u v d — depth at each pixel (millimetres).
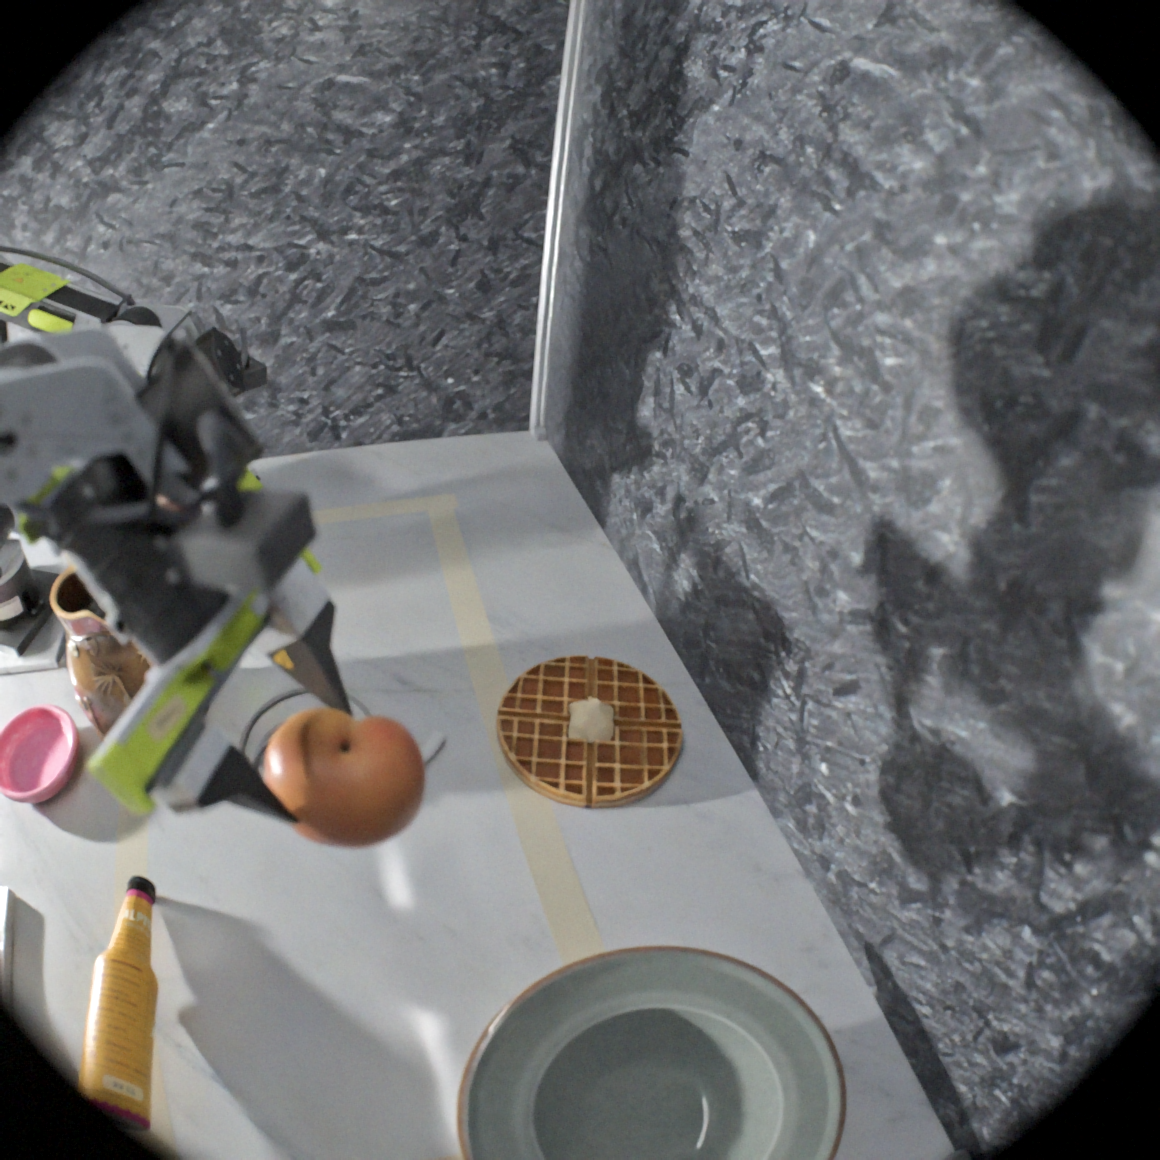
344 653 655
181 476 247
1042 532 266
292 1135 275
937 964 335
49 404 180
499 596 753
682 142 520
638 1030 359
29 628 565
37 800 413
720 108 449
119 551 234
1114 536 222
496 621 719
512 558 811
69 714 521
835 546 436
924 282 310
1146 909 185
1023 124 203
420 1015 377
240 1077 301
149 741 230
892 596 385
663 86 523
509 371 1012
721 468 570
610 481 829
